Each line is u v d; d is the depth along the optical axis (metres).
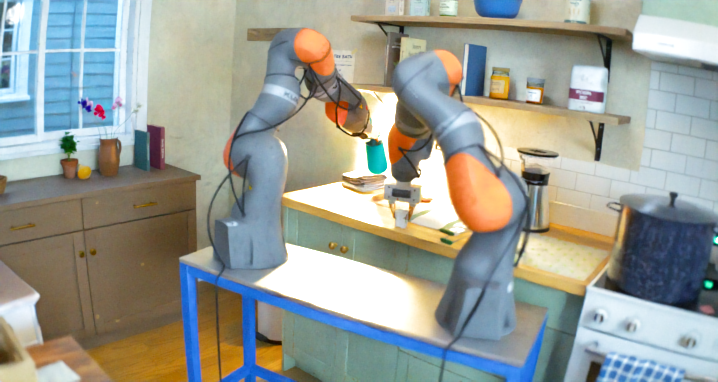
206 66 3.252
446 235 1.932
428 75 1.501
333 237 2.205
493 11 2.032
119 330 2.602
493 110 2.314
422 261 1.939
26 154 2.387
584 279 1.559
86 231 2.340
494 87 2.098
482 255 1.412
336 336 2.273
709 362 1.235
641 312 1.387
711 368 1.228
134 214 2.546
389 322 1.453
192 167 3.316
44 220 2.149
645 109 1.889
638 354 1.393
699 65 1.594
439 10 2.222
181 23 3.040
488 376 1.813
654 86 1.845
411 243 1.912
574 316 1.589
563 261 1.715
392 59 2.412
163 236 2.717
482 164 1.368
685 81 1.759
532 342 1.365
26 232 2.077
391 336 1.430
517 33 2.192
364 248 2.118
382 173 2.573
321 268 1.808
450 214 2.207
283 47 1.820
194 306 1.829
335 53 2.840
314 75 1.828
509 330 1.417
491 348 1.331
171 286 2.806
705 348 1.250
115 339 2.587
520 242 1.893
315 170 3.039
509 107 2.001
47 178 2.468
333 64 1.911
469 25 2.157
